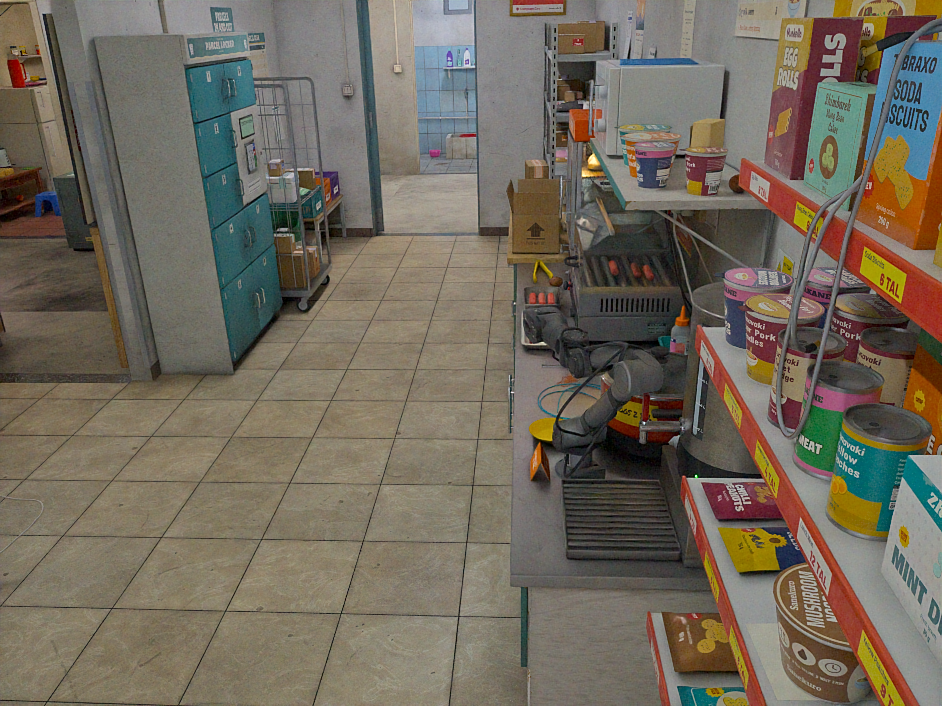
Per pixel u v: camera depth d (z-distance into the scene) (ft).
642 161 6.214
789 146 3.268
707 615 4.612
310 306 17.677
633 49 13.669
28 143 28.179
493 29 21.295
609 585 4.879
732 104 7.195
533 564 4.980
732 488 4.181
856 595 2.177
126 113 12.802
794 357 2.923
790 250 5.626
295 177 16.403
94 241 13.409
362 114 22.391
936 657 1.953
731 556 3.714
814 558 2.417
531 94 21.914
